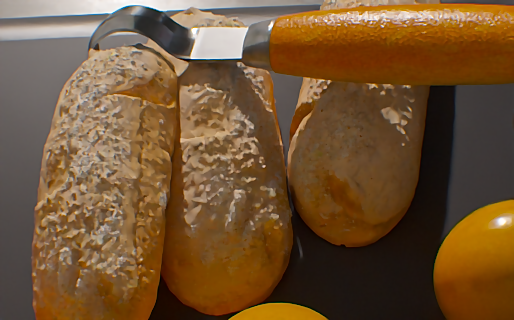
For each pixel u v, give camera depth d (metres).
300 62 0.370
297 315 0.320
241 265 0.363
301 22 0.373
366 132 0.375
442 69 0.356
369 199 0.371
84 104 0.363
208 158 0.368
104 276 0.334
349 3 0.407
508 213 0.336
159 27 0.385
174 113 0.374
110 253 0.336
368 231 0.378
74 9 0.989
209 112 0.379
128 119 0.360
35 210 0.359
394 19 0.362
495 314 0.329
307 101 0.387
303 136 0.381
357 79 0.367
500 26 0.351
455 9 0.360
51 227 0.346
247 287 0.365
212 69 0.386
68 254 0.339
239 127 0.374
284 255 0.368
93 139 0.354
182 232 0.364
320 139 0.376
